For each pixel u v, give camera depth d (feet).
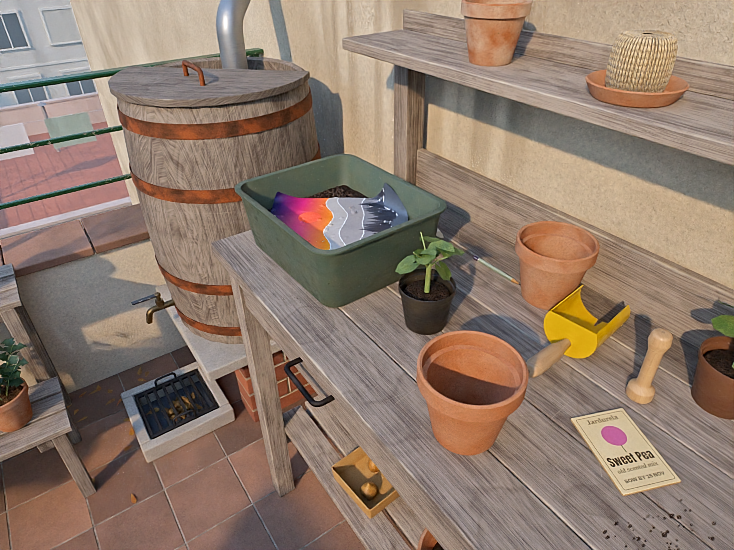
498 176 3.589
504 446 2.176
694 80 2.264
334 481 4.174
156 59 9.998
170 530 4.806
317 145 4.834
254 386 4.306
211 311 4.908
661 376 2.491
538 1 2.890
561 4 2.784
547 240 3.020
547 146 3.167
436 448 2.173
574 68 2.673
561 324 2.566
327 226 3.290
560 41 2.728
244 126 3.986
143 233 5.806
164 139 3.990
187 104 3.784
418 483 2.044
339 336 2.767
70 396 6.192
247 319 3.811
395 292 3.087
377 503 4.000
